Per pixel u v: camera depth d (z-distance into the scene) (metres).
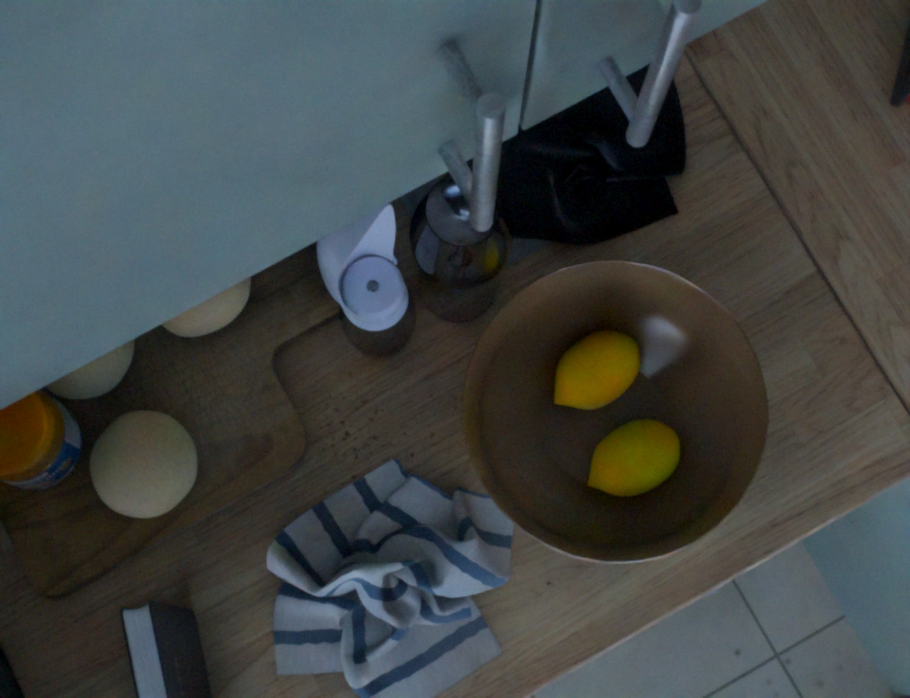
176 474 1.277
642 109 0.757
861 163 1.398
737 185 1.394
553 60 0.752
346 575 1.267
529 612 1.316
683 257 1.380
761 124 1.406
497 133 0.653
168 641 1.151
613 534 1.299
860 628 2.022
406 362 1.360
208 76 0.564
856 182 1.394
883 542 1.747
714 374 1.325
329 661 1.306
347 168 0.739
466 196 0.778
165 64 0.537
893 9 1.429
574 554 1.241
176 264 0.737
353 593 1.314
